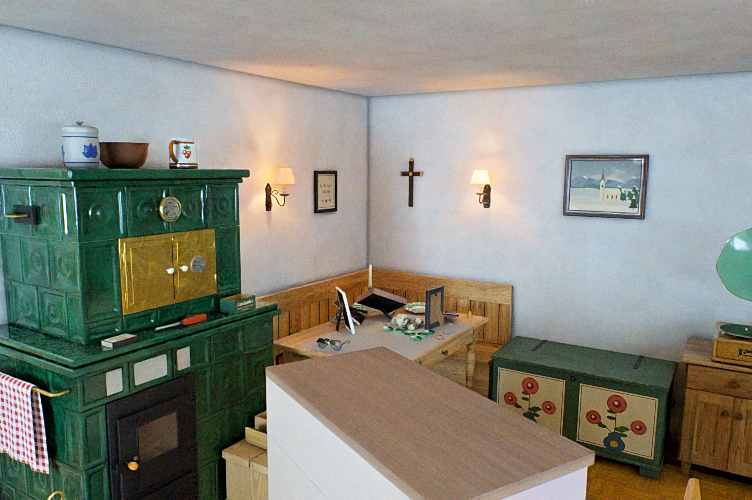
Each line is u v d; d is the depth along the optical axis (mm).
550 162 3908
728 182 3378
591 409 3398
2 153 2372
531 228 4031
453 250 4369
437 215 4405
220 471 2637
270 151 3708
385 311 3669
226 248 2699
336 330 3443
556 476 1374
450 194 4327
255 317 2693
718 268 3022
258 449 2609
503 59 2967
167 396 2333
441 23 2239
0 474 2411
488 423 1599
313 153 4078
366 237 4754
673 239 3567
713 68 3175
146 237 2316
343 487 1570
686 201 3505
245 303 2656
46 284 2230
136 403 2212
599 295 3841
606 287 3811
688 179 3486
